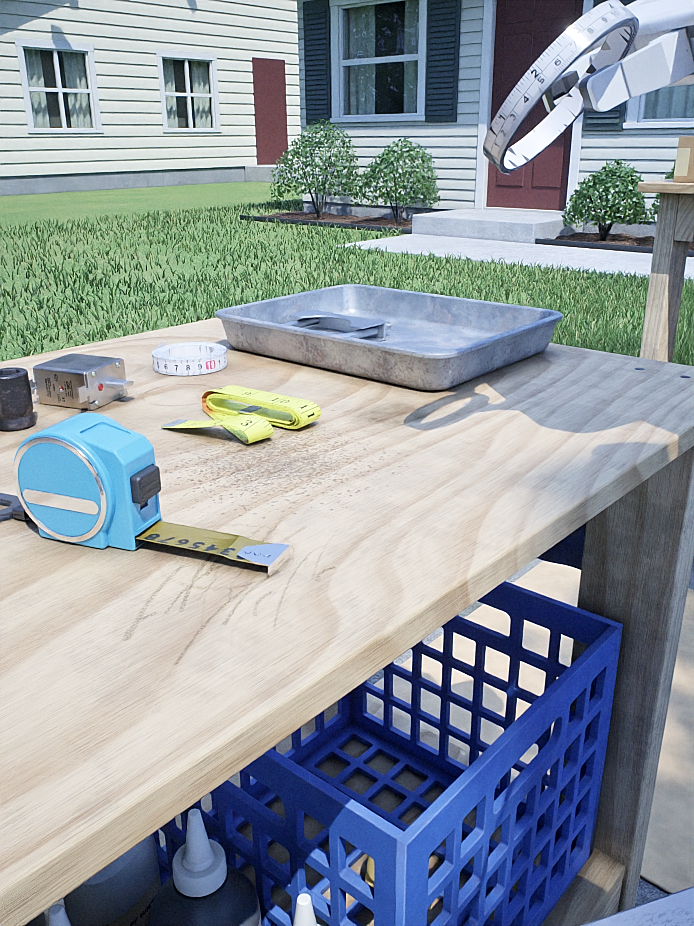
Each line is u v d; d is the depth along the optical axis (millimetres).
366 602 353
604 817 842
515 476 483
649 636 747
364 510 441
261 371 703
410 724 1046
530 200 7954
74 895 655
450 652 897
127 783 256
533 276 5203
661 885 1012
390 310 874
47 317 4275
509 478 480
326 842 873
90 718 285
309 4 8918
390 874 539
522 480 477
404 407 607
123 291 4917
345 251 6648
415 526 422
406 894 536
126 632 333
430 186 8202
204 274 5388
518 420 577
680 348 3369
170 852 750
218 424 536
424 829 533
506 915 697
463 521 427
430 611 356
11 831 238
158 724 281
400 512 438
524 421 575
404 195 8014
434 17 7975
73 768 262
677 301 1691
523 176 7925
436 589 363
